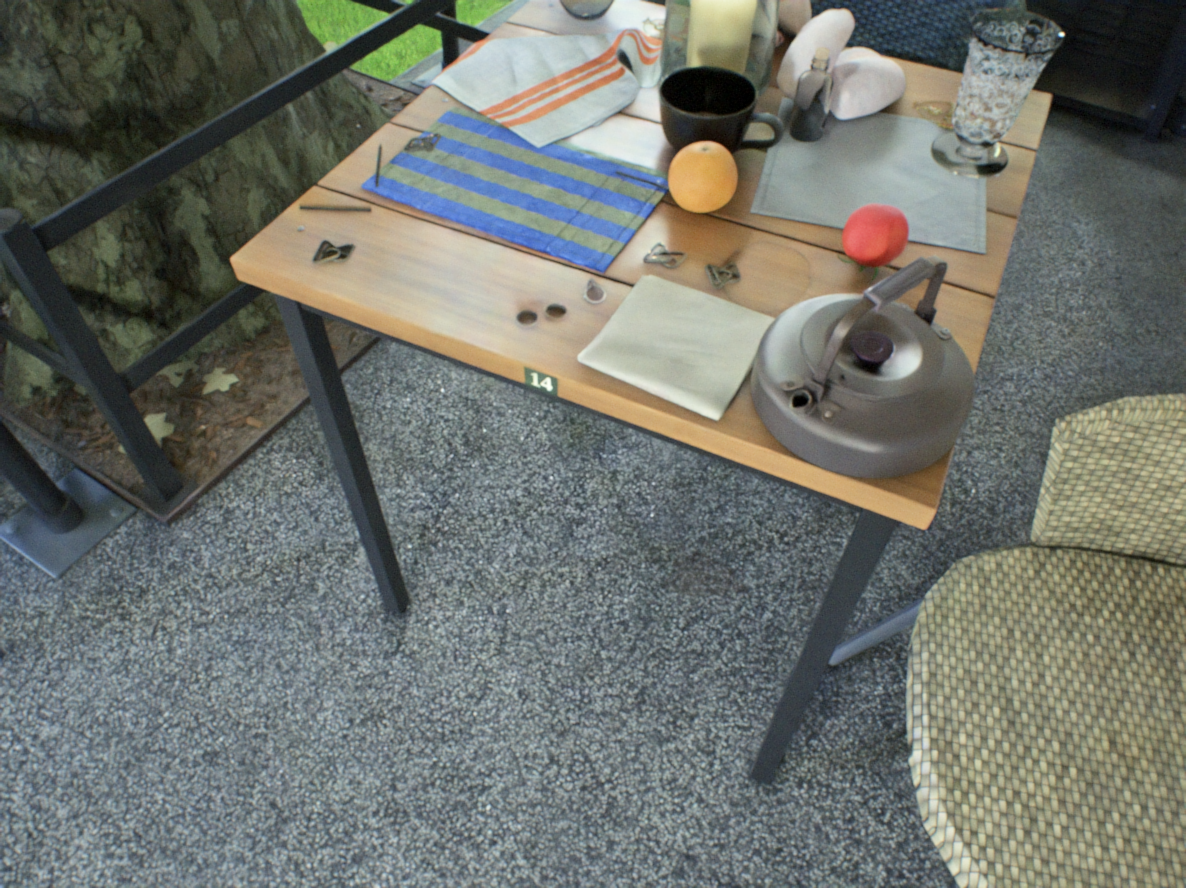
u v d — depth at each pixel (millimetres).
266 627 1435
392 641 1421
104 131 1564
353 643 1418
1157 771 862
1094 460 966
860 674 1393
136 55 1513
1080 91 2387
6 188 1584
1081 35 2305
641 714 1349
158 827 1237
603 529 1562
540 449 1675
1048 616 968
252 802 1260
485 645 1419
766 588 1490
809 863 1216
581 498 1604
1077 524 1015
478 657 1405
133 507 1574
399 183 951
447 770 1292
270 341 1834
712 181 882
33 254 1165
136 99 1556
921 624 970
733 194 952
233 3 1612
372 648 1413
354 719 1339
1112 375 1814
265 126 1751
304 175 1876
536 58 1115
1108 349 1862
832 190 956
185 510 1576
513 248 894
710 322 817
